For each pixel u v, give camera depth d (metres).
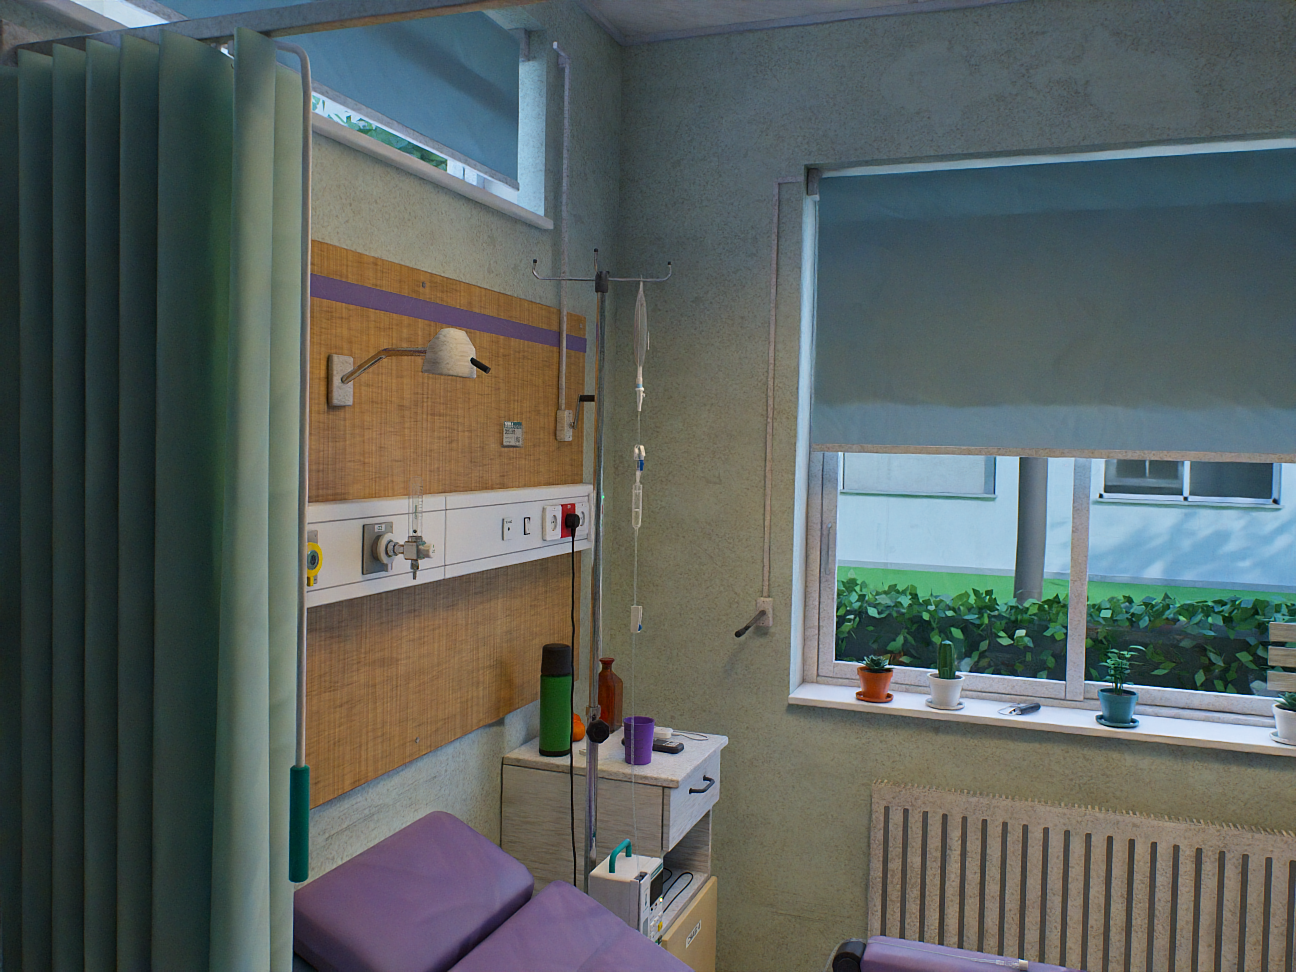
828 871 3.047
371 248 2.068
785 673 3.075
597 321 2.195
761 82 3.058
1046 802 2.842
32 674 1.251
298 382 1.317
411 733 2.221
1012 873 2.799
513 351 2.583
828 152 2.998
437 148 2.369
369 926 1.645
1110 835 2.723
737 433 3.107
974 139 2.864
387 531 2.001
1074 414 2.846
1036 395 2.878
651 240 3.183
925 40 2.901
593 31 3.003
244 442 1.171
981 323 2.922
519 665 2.666
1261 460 2.694
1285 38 2.612
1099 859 2.726
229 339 1.160
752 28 3.045
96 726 1.219
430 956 1.659
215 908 1.202
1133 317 2.793
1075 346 2.841
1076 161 2.847
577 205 2.941
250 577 1.192
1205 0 2.669
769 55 3.048
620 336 3.224
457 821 2.014
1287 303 2.673
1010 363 2.898
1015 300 2.891
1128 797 2.774
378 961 1.602
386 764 2.140
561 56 2.796
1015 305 2.891
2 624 1.294
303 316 1.213
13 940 1.309
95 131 1.196
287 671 1.319
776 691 3.086
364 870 1.755
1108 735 2.759
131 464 1.193
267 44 1.168
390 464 2.119
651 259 3.184
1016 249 2.889
